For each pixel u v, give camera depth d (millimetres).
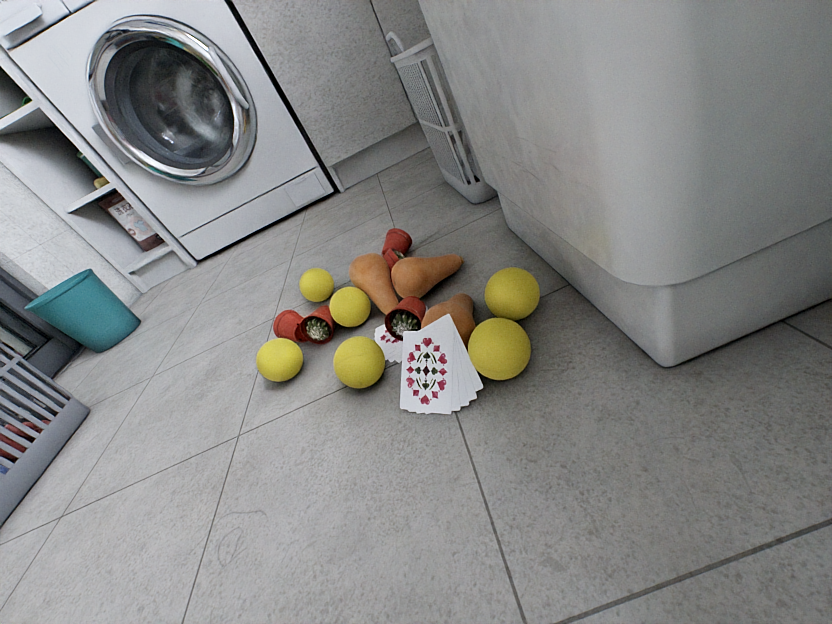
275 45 1070
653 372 328
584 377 352
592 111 211
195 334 858
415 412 405
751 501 235
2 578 475
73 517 512
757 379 288
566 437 315
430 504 319
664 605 215
